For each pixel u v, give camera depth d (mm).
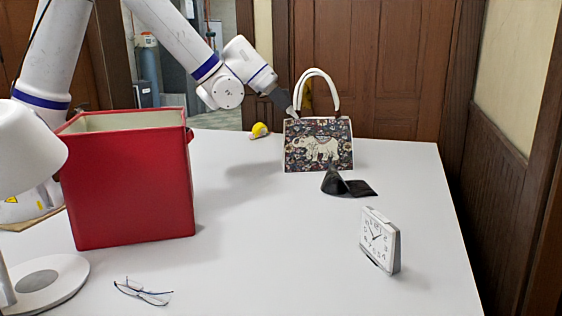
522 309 792
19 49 1842
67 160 776
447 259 791
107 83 2275
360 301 671
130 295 701
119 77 2349
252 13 1827
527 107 882
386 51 1693
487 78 1372
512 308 801
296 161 1309
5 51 1774
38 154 612
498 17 1283
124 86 2397
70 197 802
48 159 627
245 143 1718
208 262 800
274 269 770
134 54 5576
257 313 647
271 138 1794
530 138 841
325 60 1798
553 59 698
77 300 691
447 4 1553
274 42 1832
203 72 1057
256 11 1832
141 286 726
